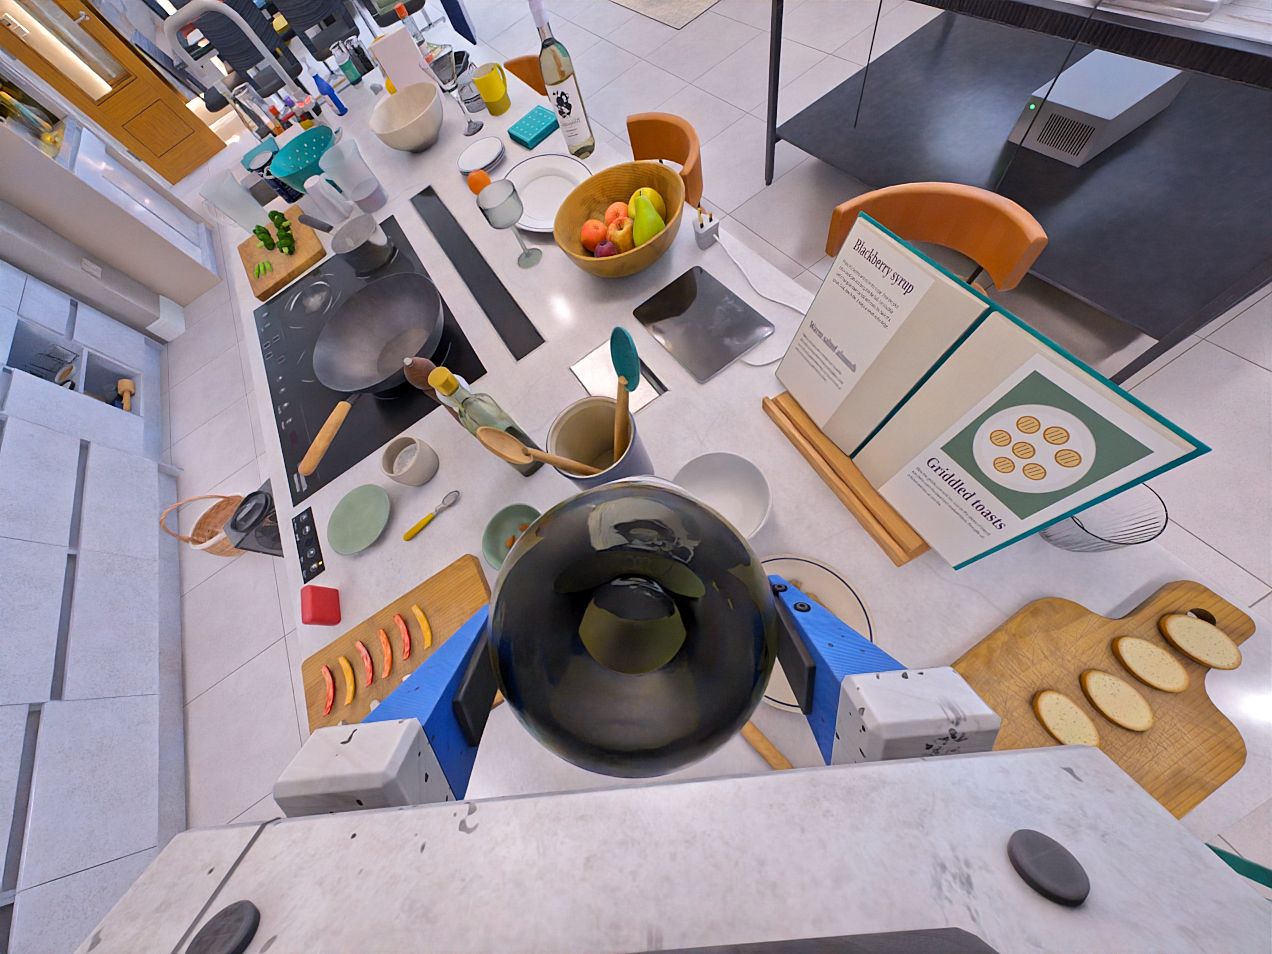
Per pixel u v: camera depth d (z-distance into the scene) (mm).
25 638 1582
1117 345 1454
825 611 96
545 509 731
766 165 2105
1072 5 971
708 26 2912
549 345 879
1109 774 52
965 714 64
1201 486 1249
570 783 561
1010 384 402
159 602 2080
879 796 52
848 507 593
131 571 2005
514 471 779
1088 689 445
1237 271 1231
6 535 1712
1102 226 1388
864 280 500
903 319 471
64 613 1751
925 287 441
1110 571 498
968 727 63
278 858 53
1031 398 392
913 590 542
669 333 796
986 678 476
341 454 912
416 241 1161
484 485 785
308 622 701
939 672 71
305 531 853
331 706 662
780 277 787
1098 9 946
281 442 980
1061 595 501
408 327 1008
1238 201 1305
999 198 825
